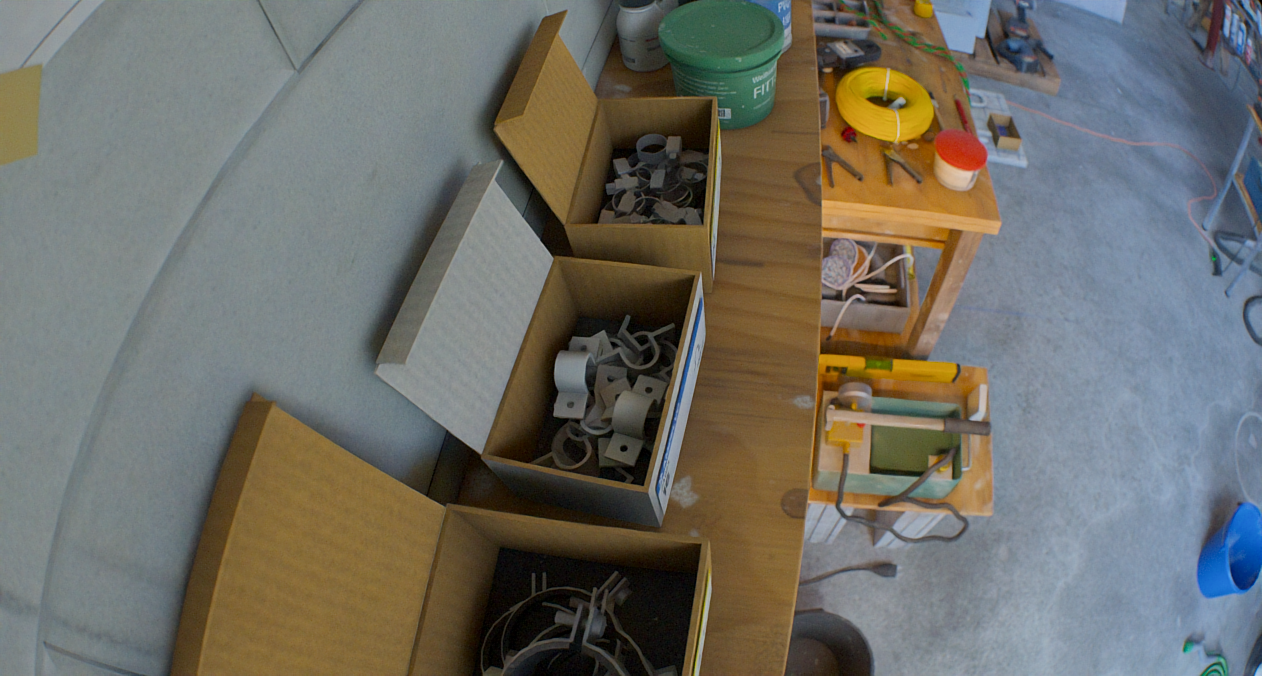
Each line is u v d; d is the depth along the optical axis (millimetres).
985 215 993
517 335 321
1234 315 1596
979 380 1317
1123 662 1171
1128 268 1824
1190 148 2076
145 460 145
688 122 423
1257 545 989
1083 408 1615
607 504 308
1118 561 1342
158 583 146
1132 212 1946
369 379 262
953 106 1150
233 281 179
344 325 241
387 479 234
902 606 1462
